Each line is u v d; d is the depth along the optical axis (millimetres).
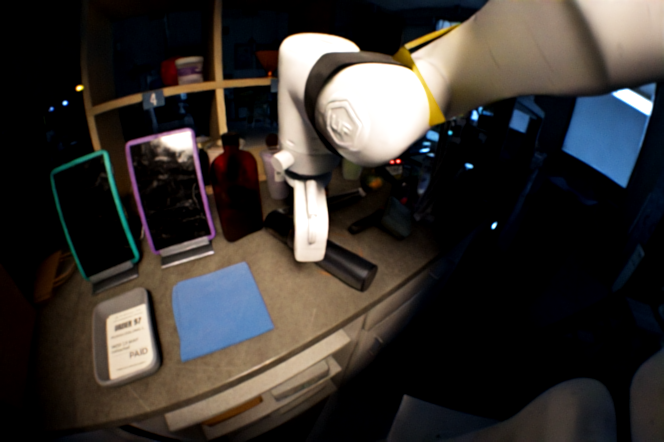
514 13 77
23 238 228
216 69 441
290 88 170
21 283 188
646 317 327
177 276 350
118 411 143
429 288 685
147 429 234
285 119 201
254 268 390
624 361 367
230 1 481
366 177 652
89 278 275
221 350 259
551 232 1322
